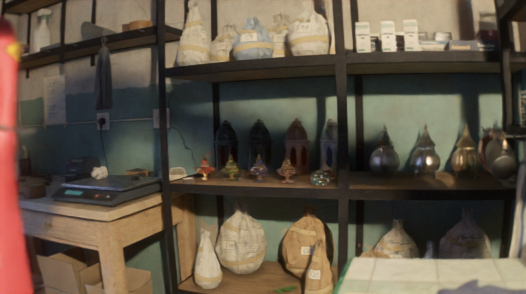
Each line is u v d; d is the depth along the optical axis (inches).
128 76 73.65
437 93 55.68
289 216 65.12
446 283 20.43
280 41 55.31
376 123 59.23
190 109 69.59
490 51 38.79
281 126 64.32
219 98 67.55
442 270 22.36
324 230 57.41
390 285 21.15
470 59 39.71
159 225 61.27
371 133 59.62
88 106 77.76
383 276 22.53
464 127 54.68
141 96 72.93
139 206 54.16
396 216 59.26
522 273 19.88
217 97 67.44
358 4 58.44
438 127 56.07
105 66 62.50
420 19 55.45
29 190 55.62
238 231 59.89
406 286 20.77
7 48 12.25
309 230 56.65
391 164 52.11
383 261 24.99
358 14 58.46
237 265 59.20
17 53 12.95
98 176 60.27
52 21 80.32
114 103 75.29
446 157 55.99
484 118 53.49
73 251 69.37
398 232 53.81
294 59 46.57
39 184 58.95
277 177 57.34
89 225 51.25
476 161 48.15
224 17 66.05
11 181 13.09
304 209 58.15
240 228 59.86
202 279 54.80
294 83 63.01
